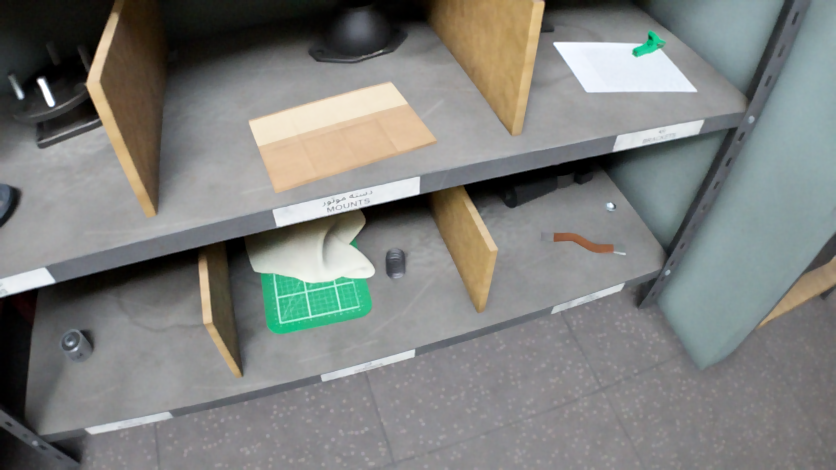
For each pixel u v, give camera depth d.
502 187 0.984
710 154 0.781
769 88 0.607
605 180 1.051
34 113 0.501
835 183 0.552
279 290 0.856
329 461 0.806
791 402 0.853
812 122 0.568
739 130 0.655
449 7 0.644
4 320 0.941
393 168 0.528
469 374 0.917
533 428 0.848
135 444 0.798
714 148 0.768
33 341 0.765
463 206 0.786
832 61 0.510
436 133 0.567
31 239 0.458
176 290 0.852
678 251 0.868
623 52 0.707
